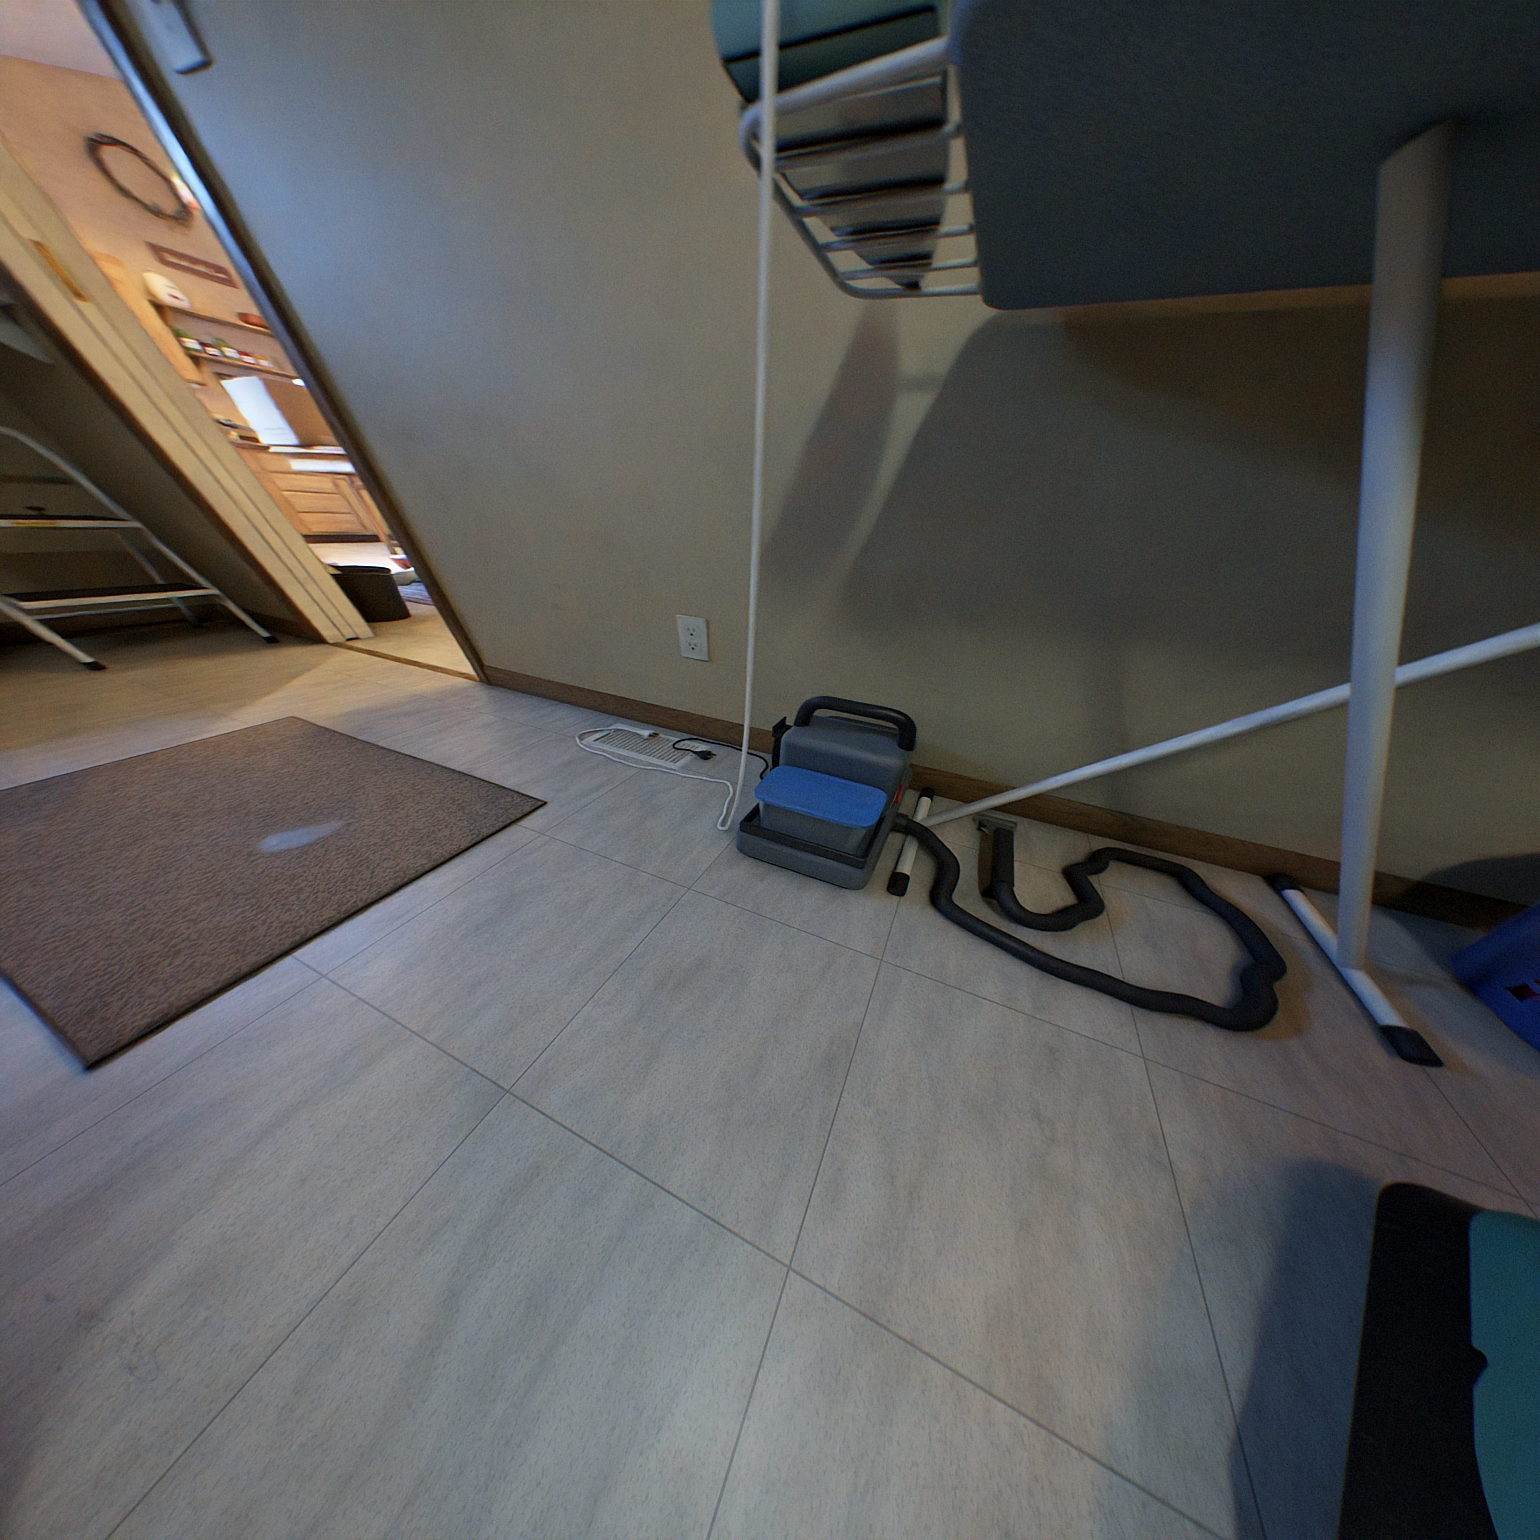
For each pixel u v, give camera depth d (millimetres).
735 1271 310
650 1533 229
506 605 979
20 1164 336
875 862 595
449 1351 274
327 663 1315
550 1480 240
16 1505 226
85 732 890
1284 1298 314
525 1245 314
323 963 491
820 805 550
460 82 434
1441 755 515
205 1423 248
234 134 539
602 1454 247
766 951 538
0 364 1071
